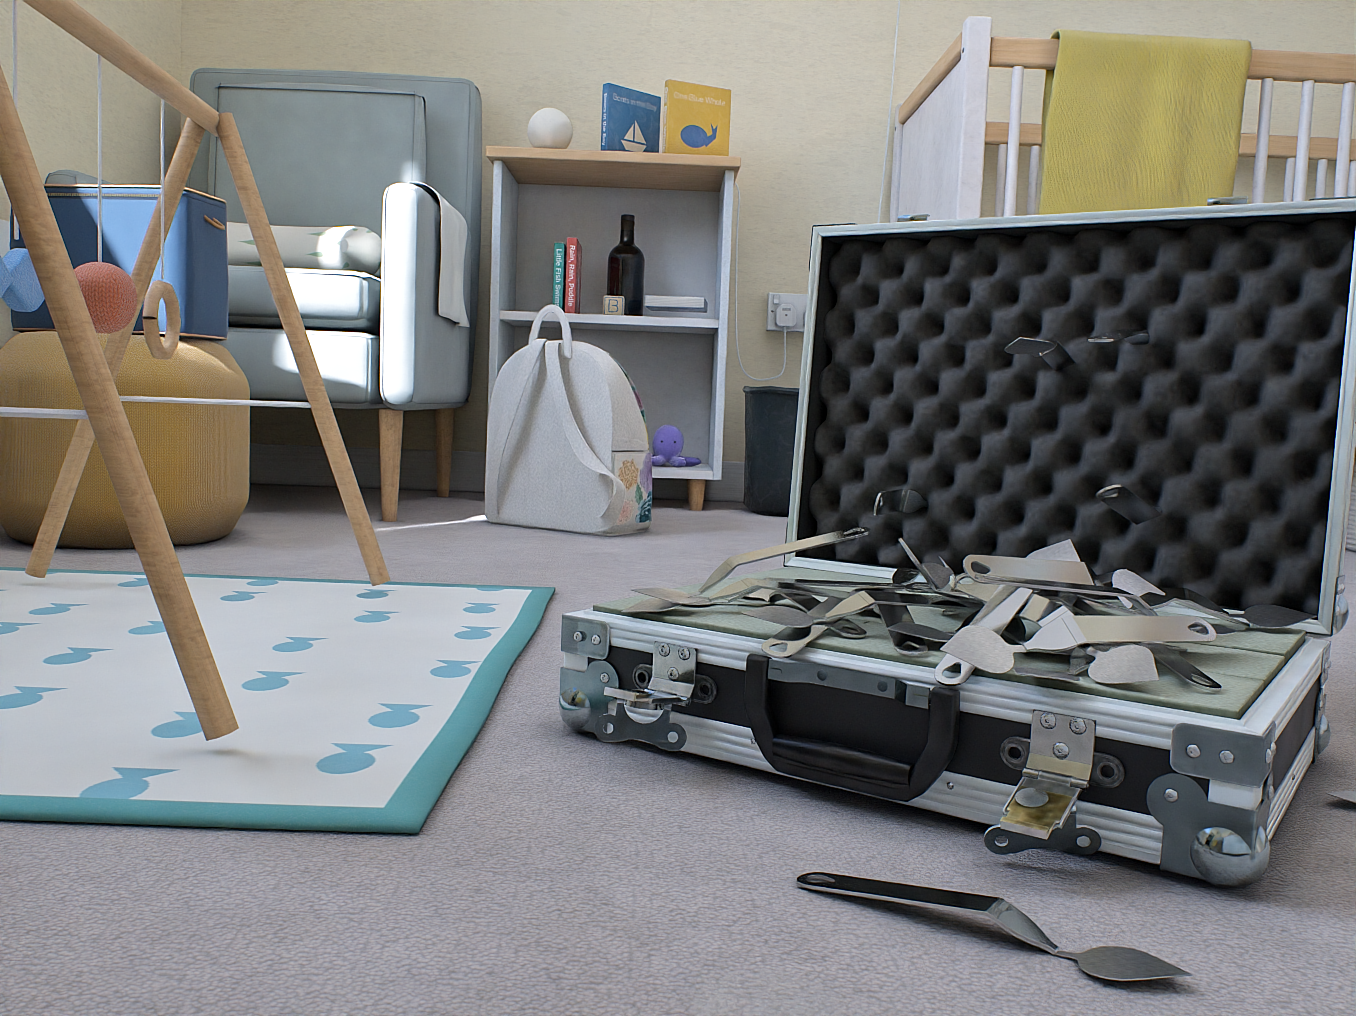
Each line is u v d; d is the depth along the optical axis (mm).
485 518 2231
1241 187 2771
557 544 1890
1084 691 647
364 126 2485
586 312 2747
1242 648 764
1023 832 595
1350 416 842
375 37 2710
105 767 709
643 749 811
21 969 477
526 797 705
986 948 530
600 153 2416
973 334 1029
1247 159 2765
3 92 695
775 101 2737
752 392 2482
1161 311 936
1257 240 902
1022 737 653
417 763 741
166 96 1130
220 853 603
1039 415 994
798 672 724
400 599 1310
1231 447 907
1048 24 2729
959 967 511
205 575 1418
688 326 2504
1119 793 626
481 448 2803
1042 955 526
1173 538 941
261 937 514
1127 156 2078
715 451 2509
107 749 743
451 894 566
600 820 672
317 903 550
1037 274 1003
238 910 539
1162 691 640
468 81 2604
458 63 2718
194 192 1673
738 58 2726
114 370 1290
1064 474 976
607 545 1902
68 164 2221
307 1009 456
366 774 716
